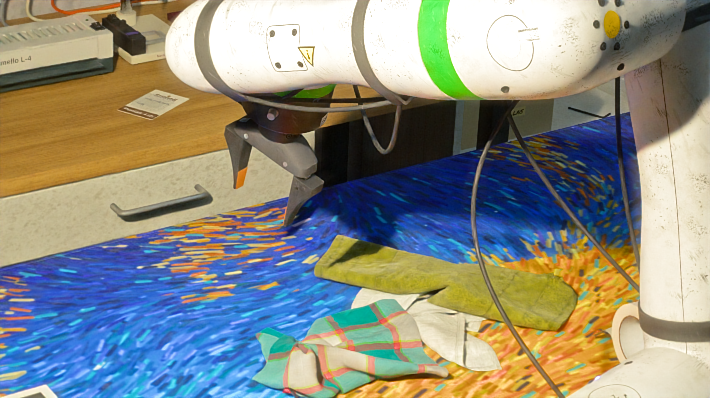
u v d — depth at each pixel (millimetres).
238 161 2035
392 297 2211
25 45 2674
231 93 1755
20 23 2962
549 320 2183
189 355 2099
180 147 2549
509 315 2181
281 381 2019
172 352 2104
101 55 2745
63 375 2046
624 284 2310
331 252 2315
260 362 2092
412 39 1518
